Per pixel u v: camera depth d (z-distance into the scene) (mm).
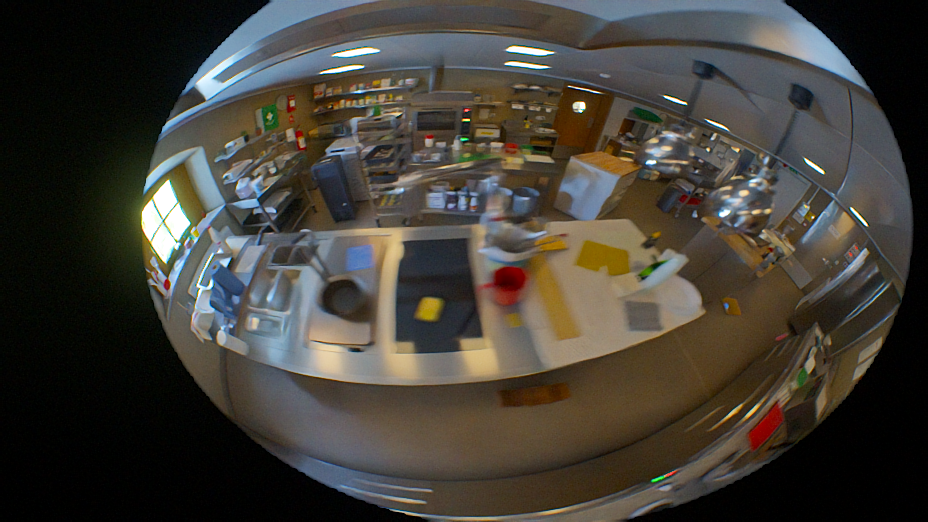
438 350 679
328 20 256
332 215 2121
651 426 871
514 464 601
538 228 1263
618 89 3336
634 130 4864
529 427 918
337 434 451
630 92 3279
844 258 1357
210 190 721
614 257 1235
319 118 2576
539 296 948
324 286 703
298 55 420
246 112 862
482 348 720
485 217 958
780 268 2822
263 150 1462
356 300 739
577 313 908
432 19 531
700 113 2594
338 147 1995
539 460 647
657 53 602
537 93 3438
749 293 2193
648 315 917
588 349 763
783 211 3016
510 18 598
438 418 882
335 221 2201
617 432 862
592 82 3153
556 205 3137
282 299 683
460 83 2986
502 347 736
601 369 1376
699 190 3408
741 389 783
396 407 873
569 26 653
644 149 860
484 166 655
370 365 551
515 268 889
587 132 4551
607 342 795
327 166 1688
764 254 1475
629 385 1244
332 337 575
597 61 1180
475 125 3512
